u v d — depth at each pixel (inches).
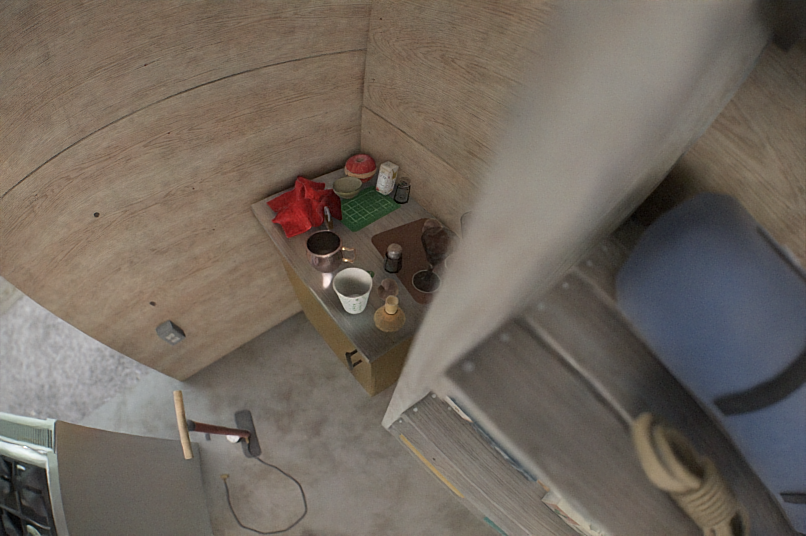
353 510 46.51
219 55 18.28
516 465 22.08
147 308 33.49
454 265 6.38
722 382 9.42
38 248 15.60
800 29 3.00
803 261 11.01
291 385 56.92
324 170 39.68
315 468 49.45
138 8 9.48
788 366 7.18
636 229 18.05
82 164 15.52
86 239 20.37
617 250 16.47
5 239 11.50
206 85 19.85
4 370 32.89
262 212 32.42
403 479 51.49
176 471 35.60
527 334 12.51
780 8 3.91
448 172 30.91
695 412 11.82
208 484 42.36
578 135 3.00
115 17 8.62
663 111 2.54
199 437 46.76
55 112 10.20
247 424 50.38
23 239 13.52
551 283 25.06
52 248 17.16
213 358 54.49
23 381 35.16
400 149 34.35
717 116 11.41
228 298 45.60
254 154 30.09
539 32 15.57
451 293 7.13
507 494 21.97
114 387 45.76
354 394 58.65
